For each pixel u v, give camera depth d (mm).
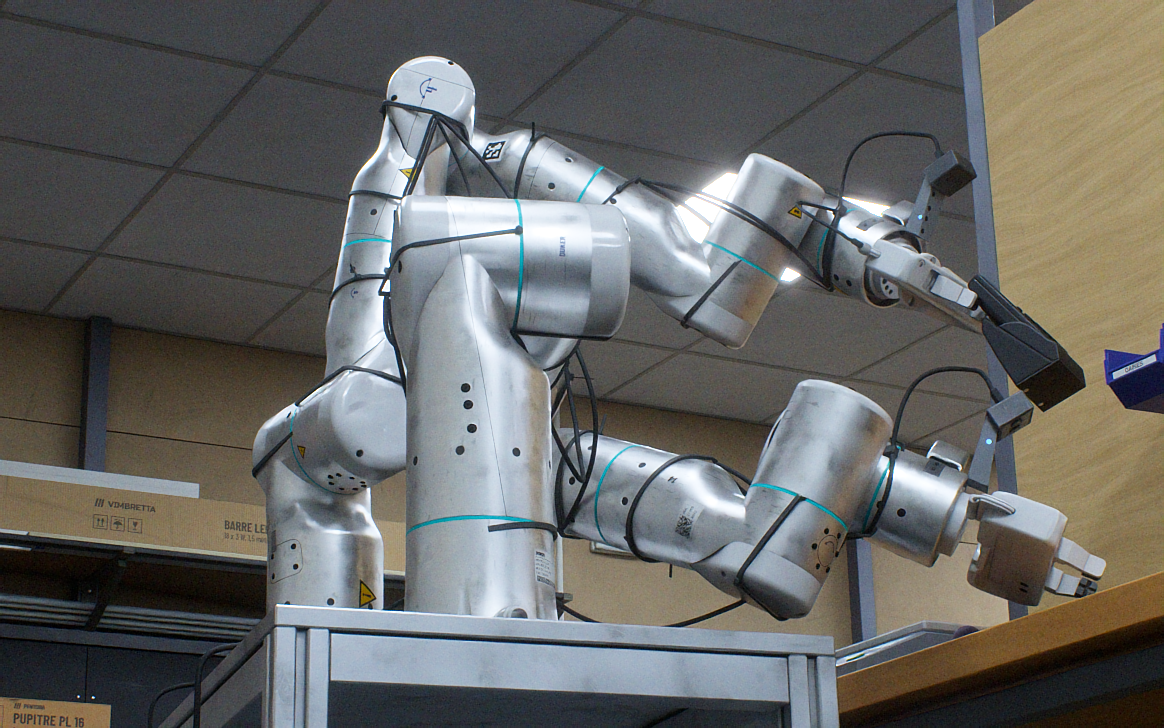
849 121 5413
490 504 1887
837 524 2121
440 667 1667
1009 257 3265
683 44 5023
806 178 2590
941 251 6202
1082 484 3060
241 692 1737
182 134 5400
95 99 5215
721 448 7502
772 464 2137
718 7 4865
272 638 1638
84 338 6540
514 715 1976
